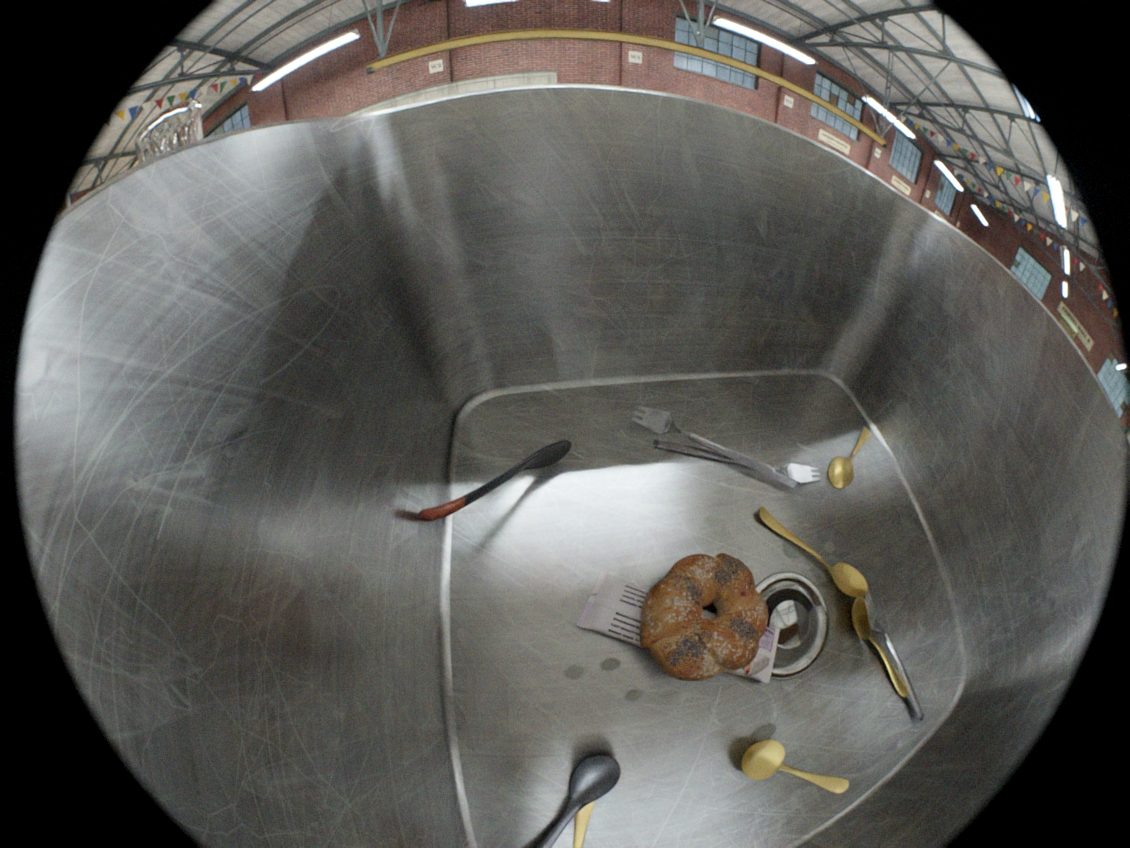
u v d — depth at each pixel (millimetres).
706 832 81
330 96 2938
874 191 165
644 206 206
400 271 191
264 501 72
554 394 332
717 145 163
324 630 84
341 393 128
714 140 160
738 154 167
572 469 275
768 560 216
